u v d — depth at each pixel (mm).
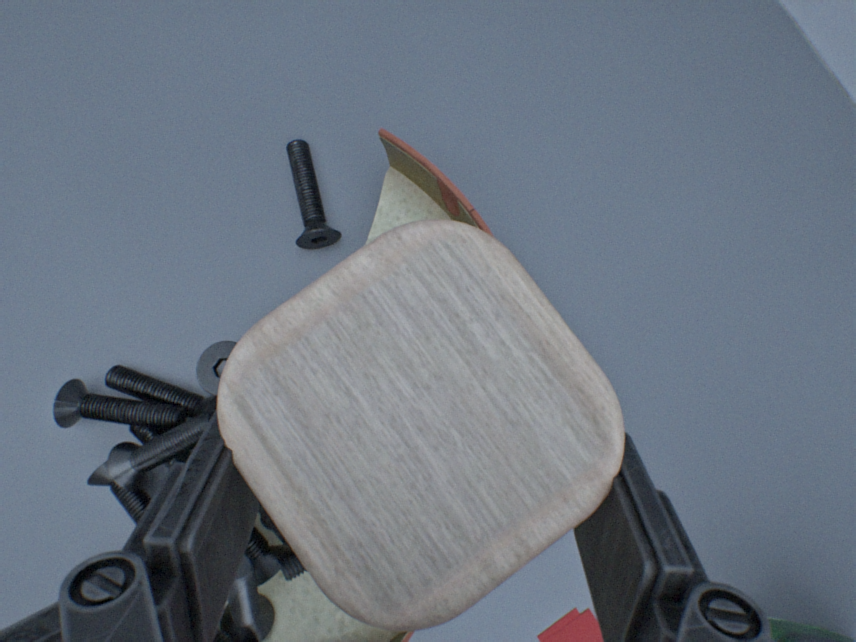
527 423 124
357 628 266
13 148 305
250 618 250
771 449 319
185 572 102
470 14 338
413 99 328
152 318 300
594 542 130
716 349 324
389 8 334
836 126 349
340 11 331
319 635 266
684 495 312
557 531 119
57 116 310
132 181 309
